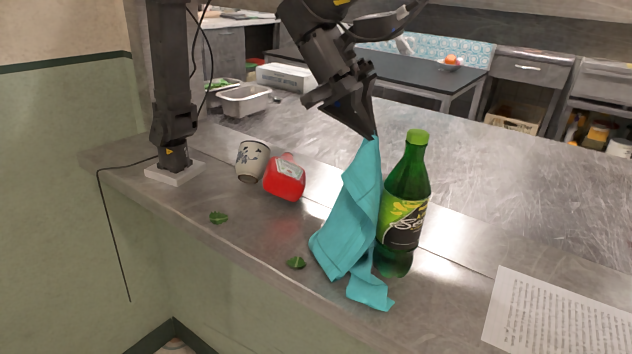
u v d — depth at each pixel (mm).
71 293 1045
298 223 663
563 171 912
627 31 440
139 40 863
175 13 611
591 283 566
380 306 492
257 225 651
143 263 1224
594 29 457
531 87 3360
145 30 860
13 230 869
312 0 408
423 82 2331
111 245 1102
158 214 718
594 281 570
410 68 2680
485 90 2982
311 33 436
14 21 744
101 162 824
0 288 886
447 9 548
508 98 3505
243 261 598
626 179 892
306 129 1065
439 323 485
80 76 881
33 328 985
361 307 502
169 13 603
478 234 663
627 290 556
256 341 1098
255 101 1133
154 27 616
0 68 751
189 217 661
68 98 875
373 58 2935
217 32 3259
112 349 1233
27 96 806
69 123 895
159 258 1274
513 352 451
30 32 772
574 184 854
